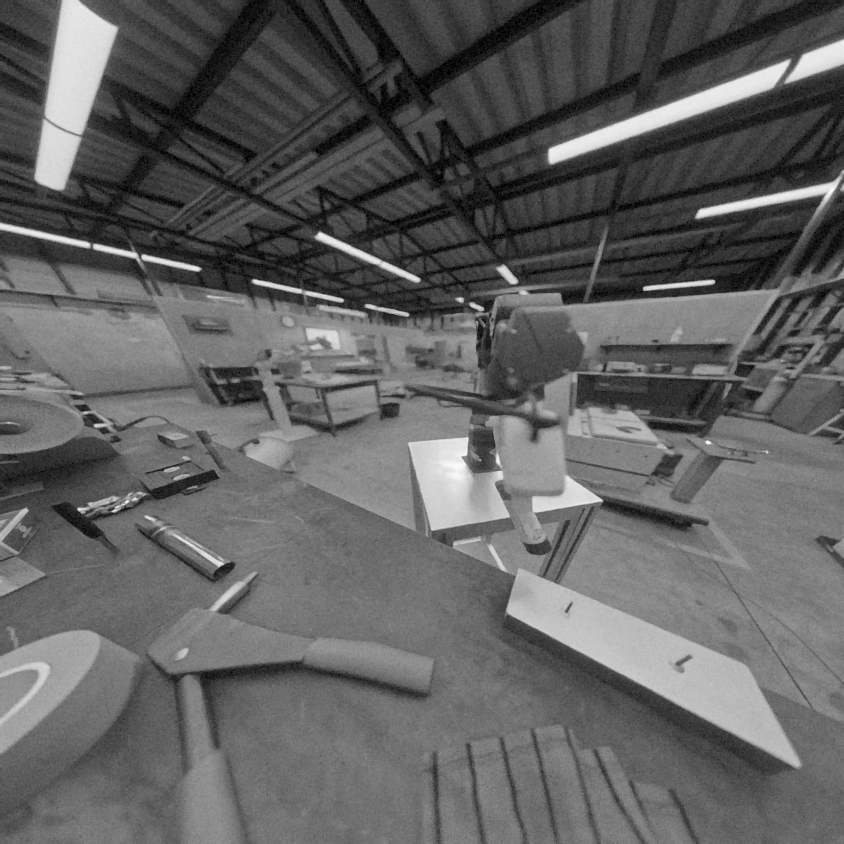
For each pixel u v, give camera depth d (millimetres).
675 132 2467
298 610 244
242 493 442
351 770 151
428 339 10782
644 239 3490
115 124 1753
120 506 388
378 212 3944
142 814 136
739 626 814
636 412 2872
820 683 674
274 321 4599
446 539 380
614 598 904
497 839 125
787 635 788
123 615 239
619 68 1919
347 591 263
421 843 129
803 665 713
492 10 1522
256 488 459
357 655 193
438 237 4765
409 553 313
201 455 601
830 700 641
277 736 164
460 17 1552
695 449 2288
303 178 2268
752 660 724
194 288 5518
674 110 1472
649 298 6488
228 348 4097
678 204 3558
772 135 2523
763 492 1591
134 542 329
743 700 162
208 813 128
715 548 1136
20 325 3887
